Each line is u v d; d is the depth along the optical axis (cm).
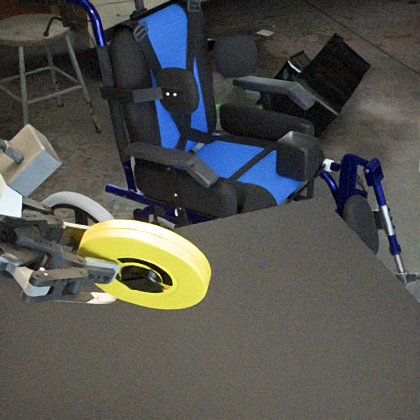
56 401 95.4
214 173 187.6
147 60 200.1
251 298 111.6
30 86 383.7
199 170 186.2
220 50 212.0
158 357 101.7
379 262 118.4
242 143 223.7
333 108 310.6
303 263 118.4
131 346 103.5
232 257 119.9
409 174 308.4
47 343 104.1
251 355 101.8
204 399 95.4
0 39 307.4
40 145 60.7
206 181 185.3
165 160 189.6
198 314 108.8
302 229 126.1
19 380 98.5
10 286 114.5
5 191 61.7
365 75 390.8
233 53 211.7
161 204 207.6
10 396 96.2
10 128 345.6
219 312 109.1
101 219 218.1
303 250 121.2
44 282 62.2
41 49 425.0
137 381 98.1
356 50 419.0
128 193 213.4
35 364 100.8
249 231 125.8
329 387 96.9
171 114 212.6
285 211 130.6
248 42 210.2
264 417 92.9
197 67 219.9
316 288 113.3
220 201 192.4
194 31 215.1
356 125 344.6
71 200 221.7
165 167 195.9
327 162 221.9
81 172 312.3
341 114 354.0
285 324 106.8
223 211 193.7
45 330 106.3
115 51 194.9
